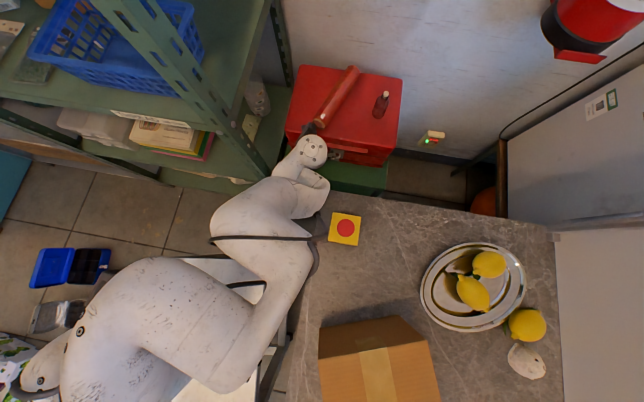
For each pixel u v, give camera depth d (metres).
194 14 0.527
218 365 0.215
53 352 0.268
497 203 0.979
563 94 0.784
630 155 0.564
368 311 0.523
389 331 0.434
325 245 0.558
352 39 0.725
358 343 0.403
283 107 0.945
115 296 0.202
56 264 1.212
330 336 0.455
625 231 0.429
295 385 0.490
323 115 0.666
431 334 0.512
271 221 0.274
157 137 0.775
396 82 0.751
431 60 0.748
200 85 0.357
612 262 0.441
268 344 0.242
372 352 0.371
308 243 0.276
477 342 0.509
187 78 0.326
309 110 0.728
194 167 0.885
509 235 0.563
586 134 0.675
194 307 0.222
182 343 0.210
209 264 0.651
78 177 1.453
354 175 0.876
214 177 1.331
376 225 0.569
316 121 0.678
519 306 0.525
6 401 1.108
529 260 0.549
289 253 0.266
